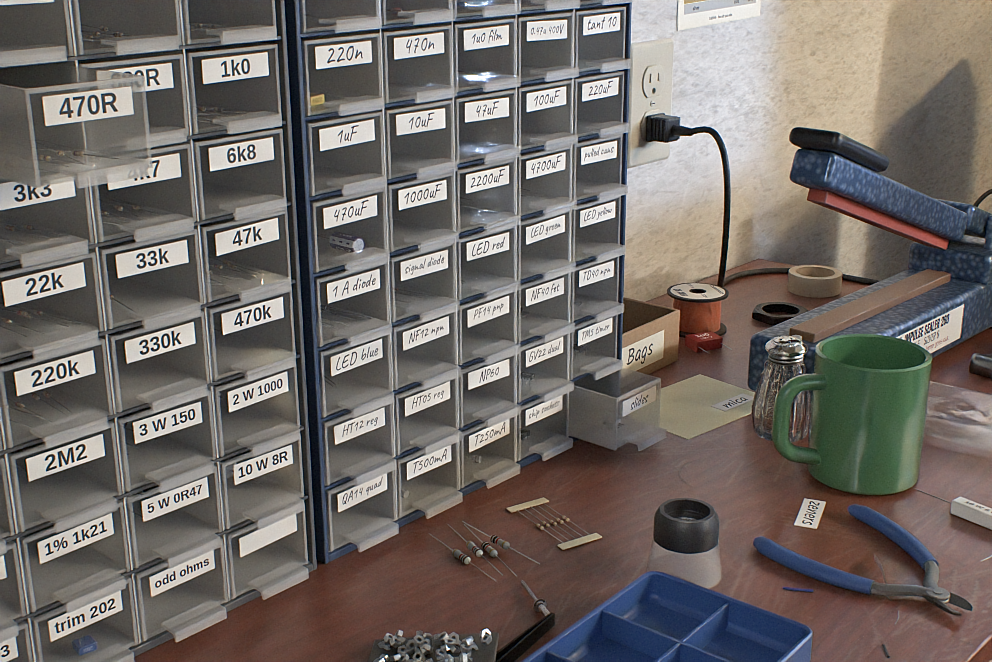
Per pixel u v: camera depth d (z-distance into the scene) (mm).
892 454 817
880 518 781
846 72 1469
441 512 812
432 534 784
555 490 842
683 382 1027
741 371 1051
